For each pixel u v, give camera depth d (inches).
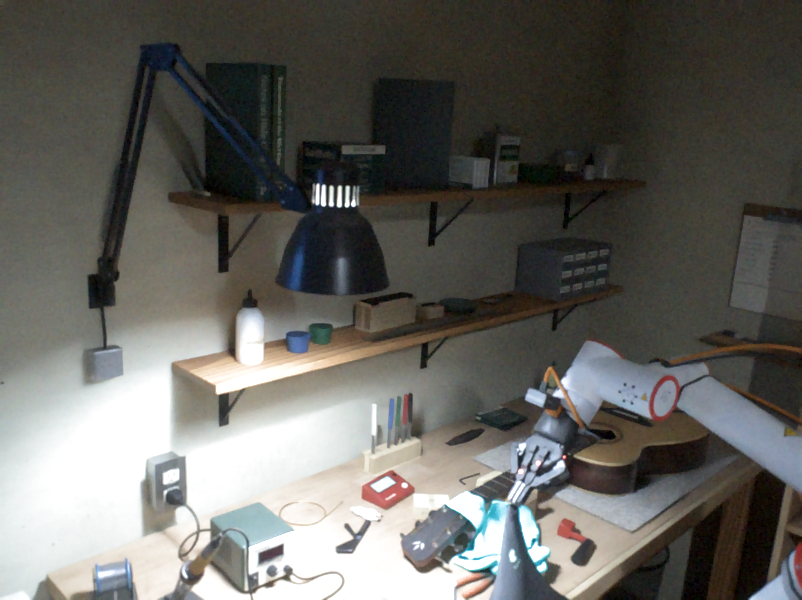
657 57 93.78
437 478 73.73
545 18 84.43
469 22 75.98
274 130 53.77
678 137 93.29
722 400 49.36
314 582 56.66
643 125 96.28
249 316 59.56
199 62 56.49
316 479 72.21
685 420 80.18
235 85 53.89
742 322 90.86
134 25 52.51
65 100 50.35
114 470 58.71
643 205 97.77
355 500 68.77
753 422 47.79
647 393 48.52
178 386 61.15
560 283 86.19
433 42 73.05
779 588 41.64
